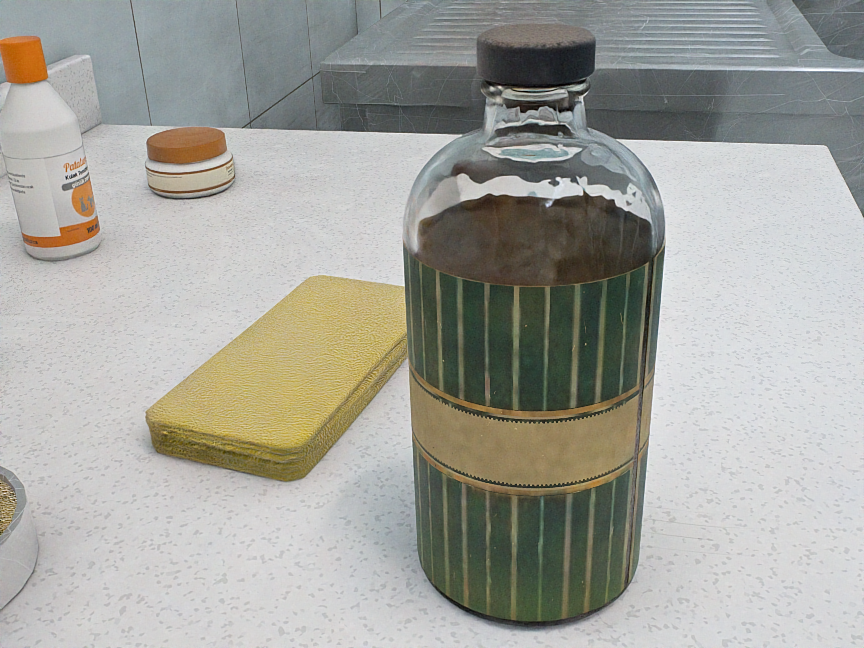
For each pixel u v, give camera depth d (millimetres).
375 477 372
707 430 394
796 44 1086
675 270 536
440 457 284
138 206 656
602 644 293
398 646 295
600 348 256
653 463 375
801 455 377
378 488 366
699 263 544
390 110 1078
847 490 356
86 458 390
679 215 611
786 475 366
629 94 1011
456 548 294
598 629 299
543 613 294
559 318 249
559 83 244
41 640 301
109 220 634
